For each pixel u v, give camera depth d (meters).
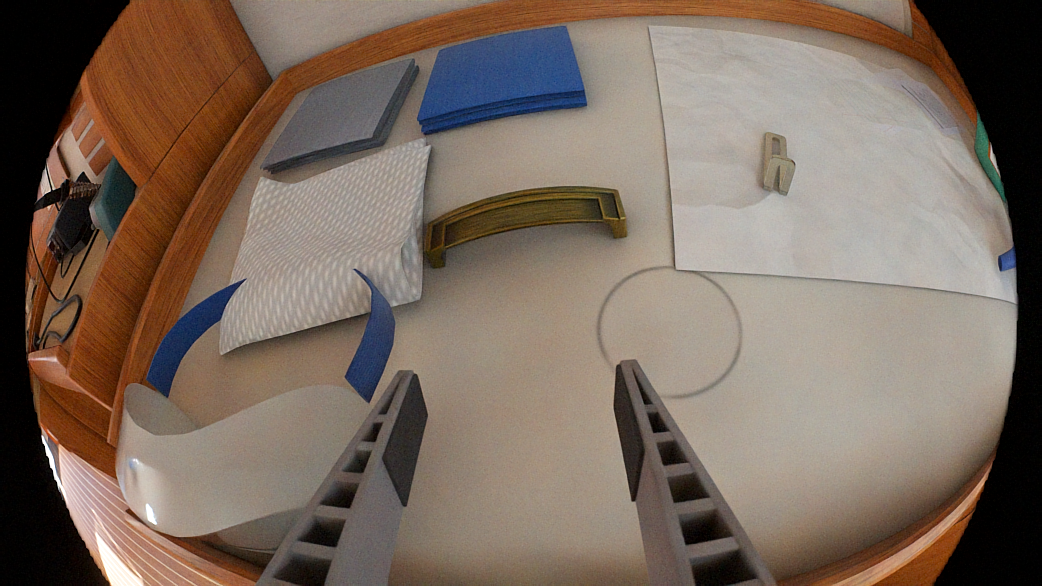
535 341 0.195
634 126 0.261
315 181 0.292
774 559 0.123
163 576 0.903
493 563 0.147
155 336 0.236
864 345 0.157
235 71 0.346
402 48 0.396
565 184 0.243
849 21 0.297
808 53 0.289
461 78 0.305
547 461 0.166
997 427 0.093
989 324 0.129
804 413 0.150
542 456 0.167
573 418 0.173
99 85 0.152
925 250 0.168
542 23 0.377
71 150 0.373
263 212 0.277
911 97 0.240
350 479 0.072
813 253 0.186
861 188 0.200
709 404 0.163
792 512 0.131
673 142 0.244
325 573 0.059
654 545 0.065
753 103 0.255
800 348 0.165
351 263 0.206
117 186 0.258
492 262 0.223
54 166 0.354
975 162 0.187
